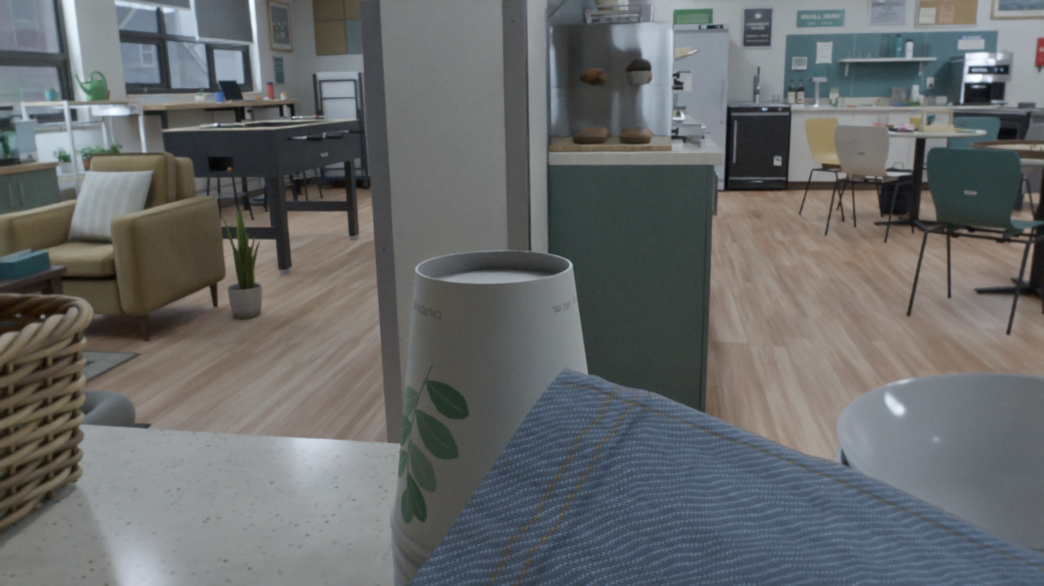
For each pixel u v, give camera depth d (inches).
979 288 171.15
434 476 10.42
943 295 169.82
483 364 10.02
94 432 17.97
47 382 14.08
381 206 82.09
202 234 162.84
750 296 172.34
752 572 5.91
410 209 81.71
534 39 82.01
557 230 96.33
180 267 155.62
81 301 15.26
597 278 96.88
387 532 13.67
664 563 5.95
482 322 9.97
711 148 96.05
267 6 357.61
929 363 128.89
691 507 6.38
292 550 13.17
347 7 378.65
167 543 13.43
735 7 351.24
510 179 79.22
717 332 147.70
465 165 79.70
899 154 331.65
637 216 94.35
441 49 77.43
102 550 13.23
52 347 13.90
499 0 75.46
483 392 10.06
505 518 6.37
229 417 113.22
